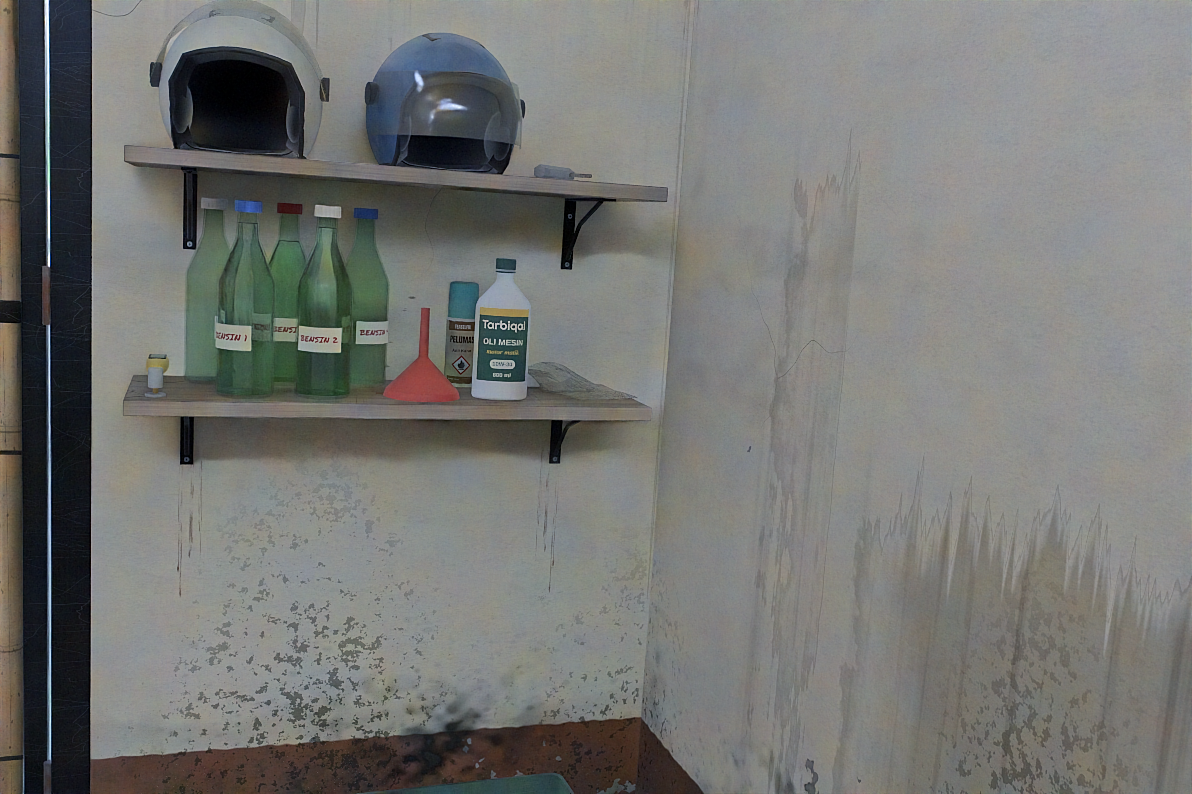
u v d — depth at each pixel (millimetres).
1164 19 1020
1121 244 1063
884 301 1431
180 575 1896
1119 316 1064
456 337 1901
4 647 1859
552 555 2092
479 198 1948
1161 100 1022
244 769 1980
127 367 1821
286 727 1991
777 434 1691
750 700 1761
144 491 1858
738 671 1802
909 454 1375
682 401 2028
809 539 1598
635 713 2195
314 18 1824
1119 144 1068
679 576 2029
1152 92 1032
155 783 1937
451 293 1901
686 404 2011
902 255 1396
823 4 1585
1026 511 1179
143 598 1884
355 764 2040
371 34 1854
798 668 1622
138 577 1876
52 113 1746
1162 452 1014
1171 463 1005
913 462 1367
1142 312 1038
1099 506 1084
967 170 1279
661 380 2103
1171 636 1002
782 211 1688
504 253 1976
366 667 2018
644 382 2093
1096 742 1084
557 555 2095
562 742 2157
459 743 2094
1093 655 1089
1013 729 1193
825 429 1561
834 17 1556
